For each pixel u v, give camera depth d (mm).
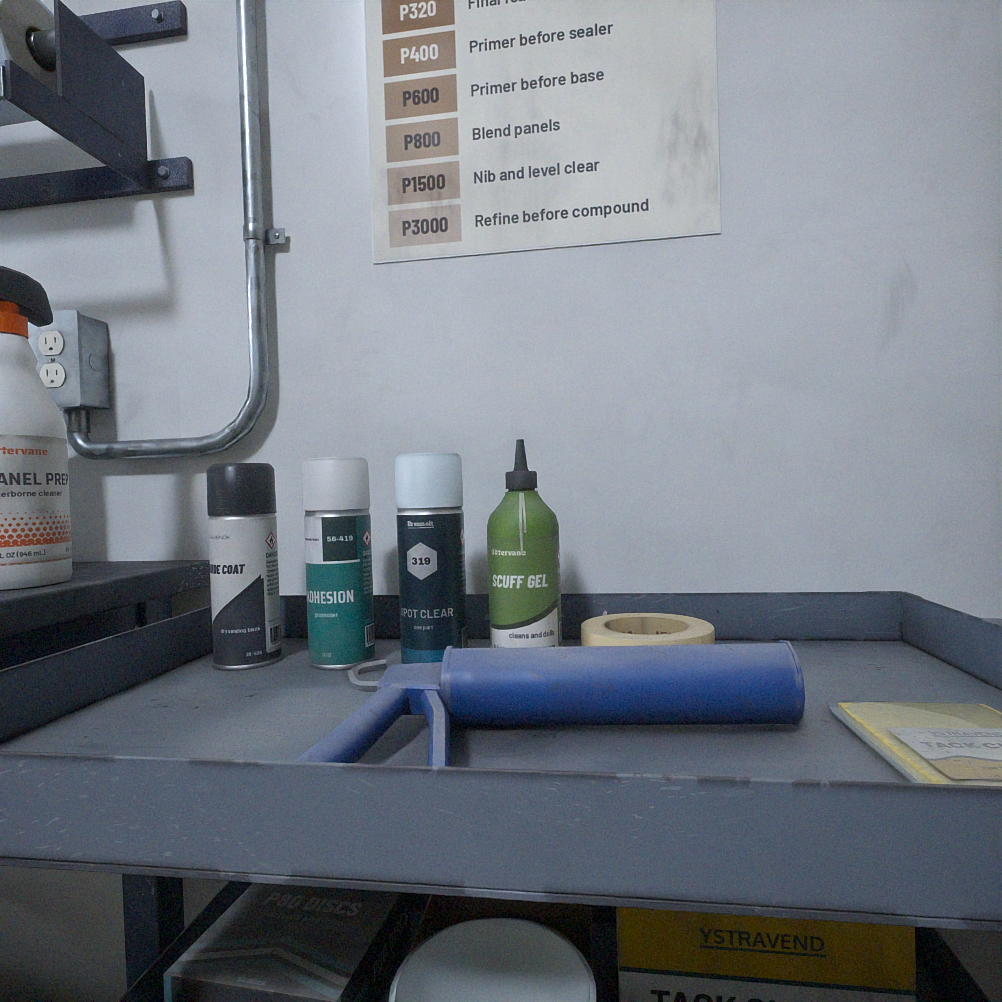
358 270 762
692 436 709
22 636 567
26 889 851
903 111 669
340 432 770
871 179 675
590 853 255
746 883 246
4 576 556
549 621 574
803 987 488
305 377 775
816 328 687
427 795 265
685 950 501
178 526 805
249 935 599
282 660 640
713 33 693
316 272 770
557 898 257
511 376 737
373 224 756
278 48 771
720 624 667
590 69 714
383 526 765
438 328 749
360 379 765
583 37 714
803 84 683
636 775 252
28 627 523
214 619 616
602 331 721
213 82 785
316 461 598
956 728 384
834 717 440
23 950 854
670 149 703
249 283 751
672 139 702
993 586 666
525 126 726
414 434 756
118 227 808
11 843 295
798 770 361
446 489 578
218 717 479
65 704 494
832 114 679
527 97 725
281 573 786
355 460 608
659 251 709
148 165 787
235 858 278
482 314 741
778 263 691
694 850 249
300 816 273
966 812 234
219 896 683
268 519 626
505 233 732
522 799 259
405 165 748
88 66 697
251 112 748
